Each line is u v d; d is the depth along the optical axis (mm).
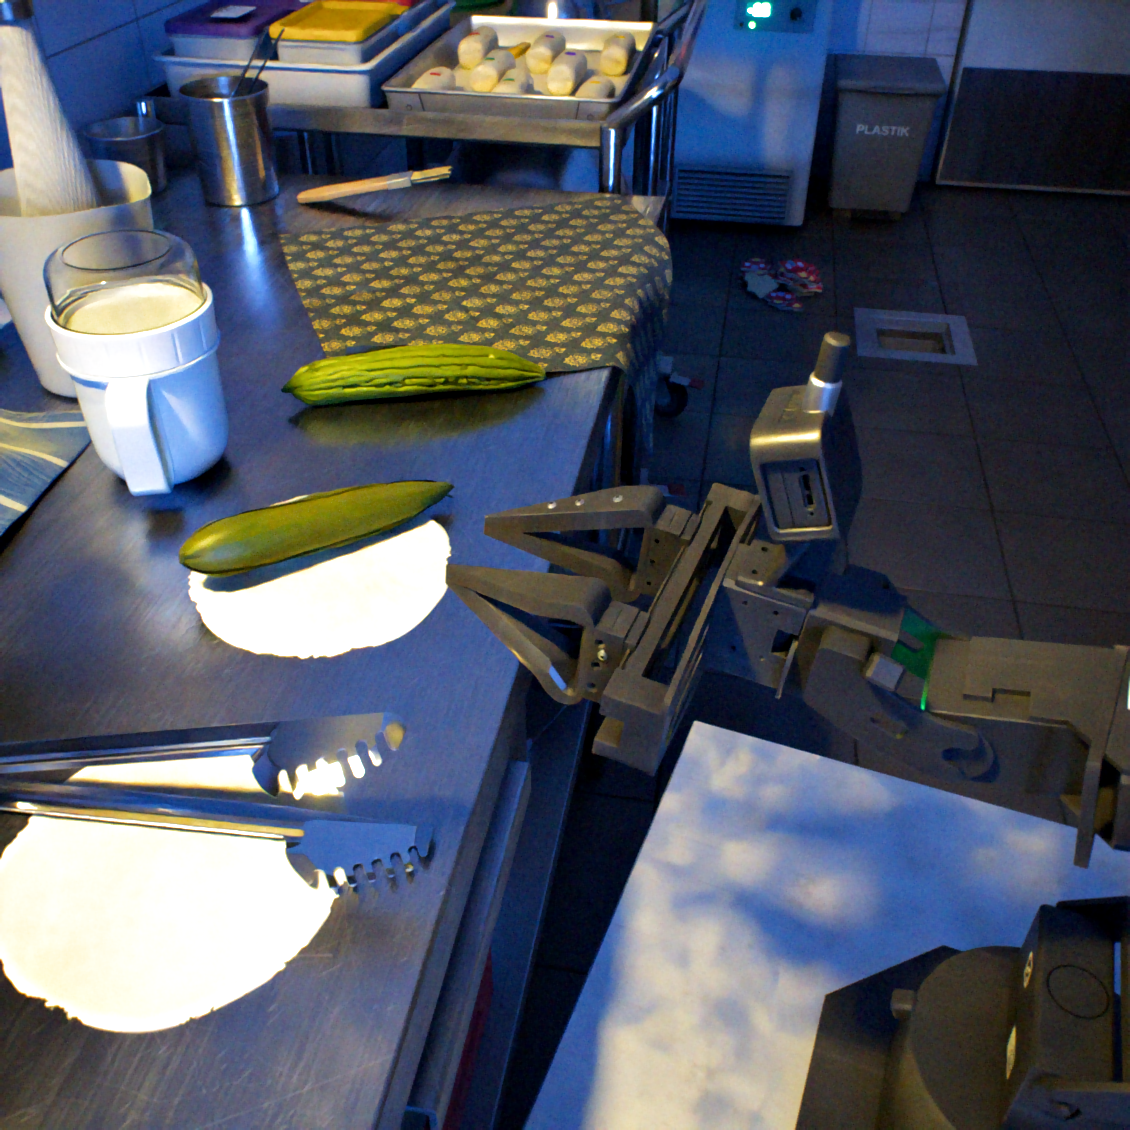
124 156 1147
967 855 724
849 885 705
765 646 430
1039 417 2565
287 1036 423
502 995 1153
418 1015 442
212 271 1021
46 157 742
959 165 3786
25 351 889
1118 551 2146
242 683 580
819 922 683
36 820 506
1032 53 3544
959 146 3750
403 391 809
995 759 408
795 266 3114
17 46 707
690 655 397
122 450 658
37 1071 412
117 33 1279
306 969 446
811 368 2760
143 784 523
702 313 3020
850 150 3453
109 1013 430
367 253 1053
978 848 729
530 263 1033
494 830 579
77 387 682
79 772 529
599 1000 641
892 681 389
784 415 377
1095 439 2485
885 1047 609
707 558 484
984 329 2941
